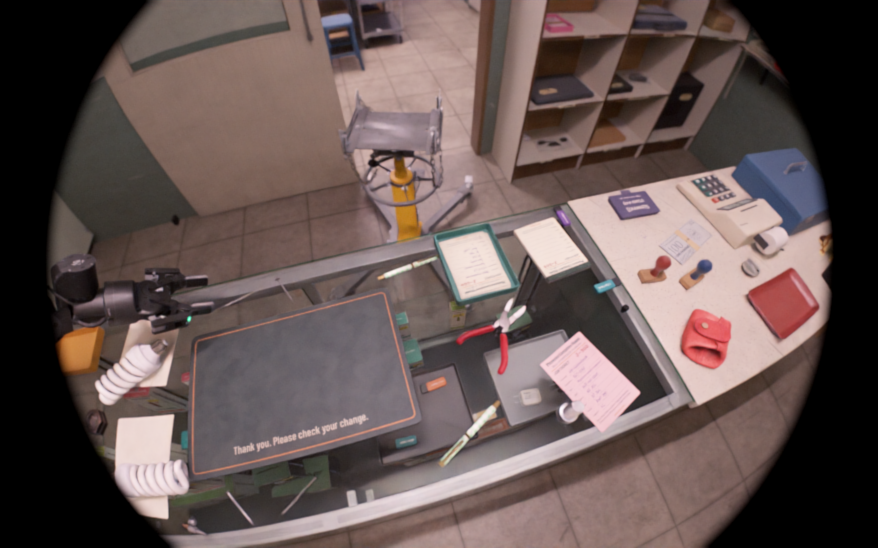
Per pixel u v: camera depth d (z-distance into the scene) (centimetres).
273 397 56.4
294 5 131.4
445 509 119.9
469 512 119.2
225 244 192.7
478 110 210.6
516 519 117.4
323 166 202.5
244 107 160.0
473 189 216.4
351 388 57.4
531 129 229.1
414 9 410.4
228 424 53.5
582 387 57.2
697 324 58.3
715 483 119.2
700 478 121.1
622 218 78.2
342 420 54.4
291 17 134.9
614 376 58.2
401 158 139.2
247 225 200.9
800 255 72.9
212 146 170.4
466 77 300.2
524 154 214.4
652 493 119.8
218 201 198.9
